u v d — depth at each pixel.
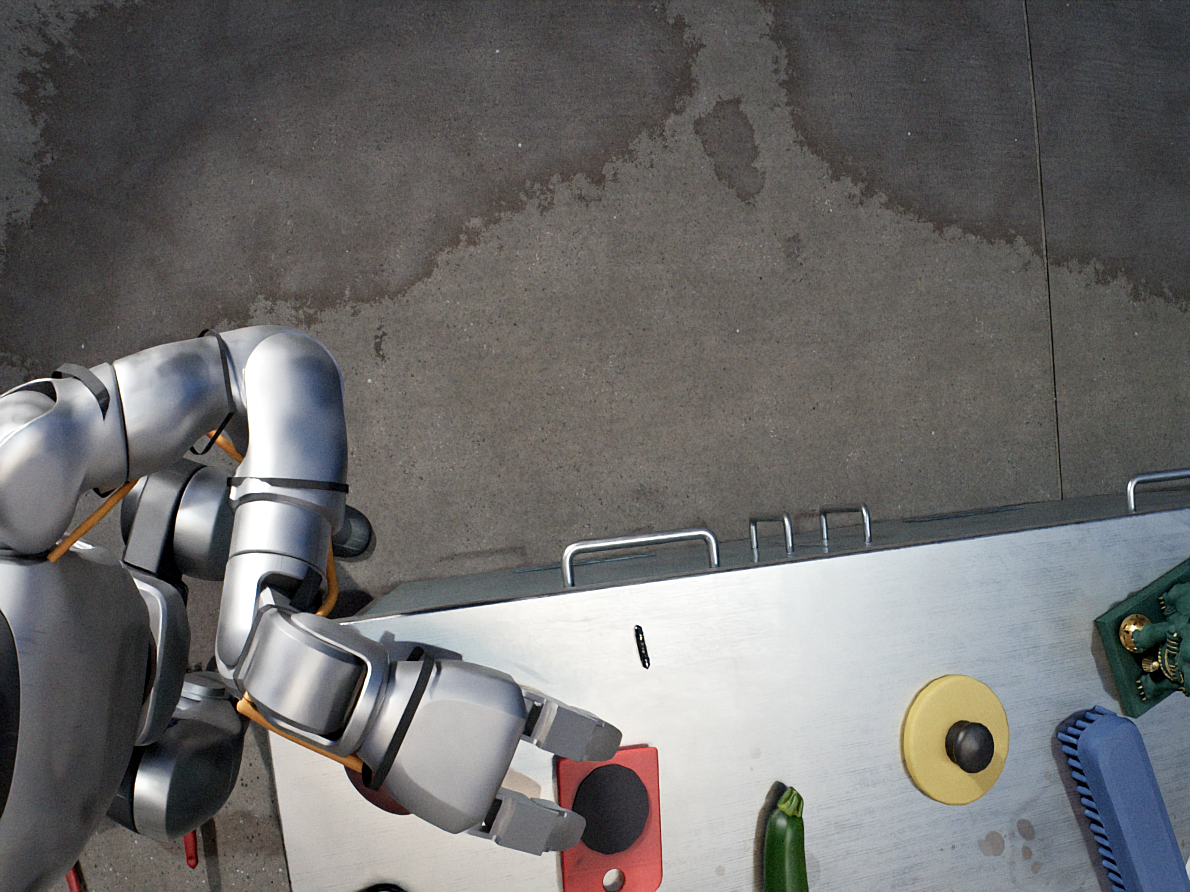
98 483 0.512
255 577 0.549
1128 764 0.895
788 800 0.824
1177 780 0.988
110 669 0.583
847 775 0.870
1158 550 0.969
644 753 0.788
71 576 0.518
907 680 0.885
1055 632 0.934
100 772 0.572
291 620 0.535
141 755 0.855
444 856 0.762
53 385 0.495
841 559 0.860
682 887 0.825
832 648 0.860
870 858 0.880
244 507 0.565
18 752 0.466
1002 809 0.923
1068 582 0.937
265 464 0.565
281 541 0.560
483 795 0.582
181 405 0.540
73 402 0.485
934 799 0.881
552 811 0.629
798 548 1.226
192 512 0.858
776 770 0.848
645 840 0.791
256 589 0.547
